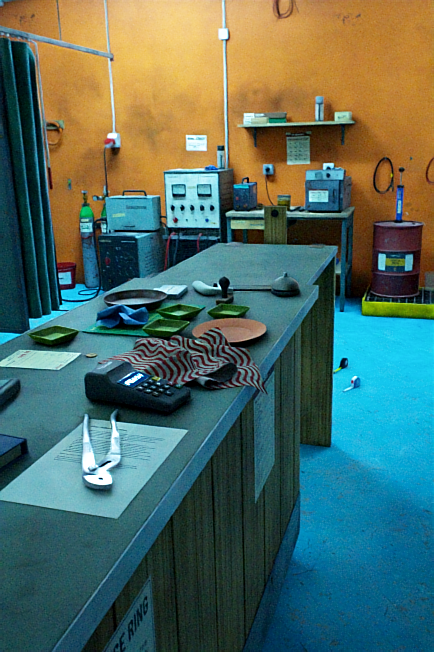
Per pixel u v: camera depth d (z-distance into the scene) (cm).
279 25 527.5
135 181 603.6
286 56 532.5
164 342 139.8
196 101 565.3
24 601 64.0
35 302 407.5
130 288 198.5
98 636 77.4
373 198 543.1
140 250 537.8
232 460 131.5
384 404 341.5
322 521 239.5
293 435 199.0
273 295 184.7
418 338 449.8
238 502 138.3
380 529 233.8
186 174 539.9
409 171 528.6
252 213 521.0
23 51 378.3
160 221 565.1
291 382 190.3
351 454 289.0
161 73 567.8
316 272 220.0
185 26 550.3
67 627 60.5
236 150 566.7
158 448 94.7
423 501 250.8
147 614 91.0
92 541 73.2
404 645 180.8
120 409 109.0
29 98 385.3
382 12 502.3
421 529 233.2
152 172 596.0
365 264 560.5
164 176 546.3
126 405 109.3
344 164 542.5
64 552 71.4
